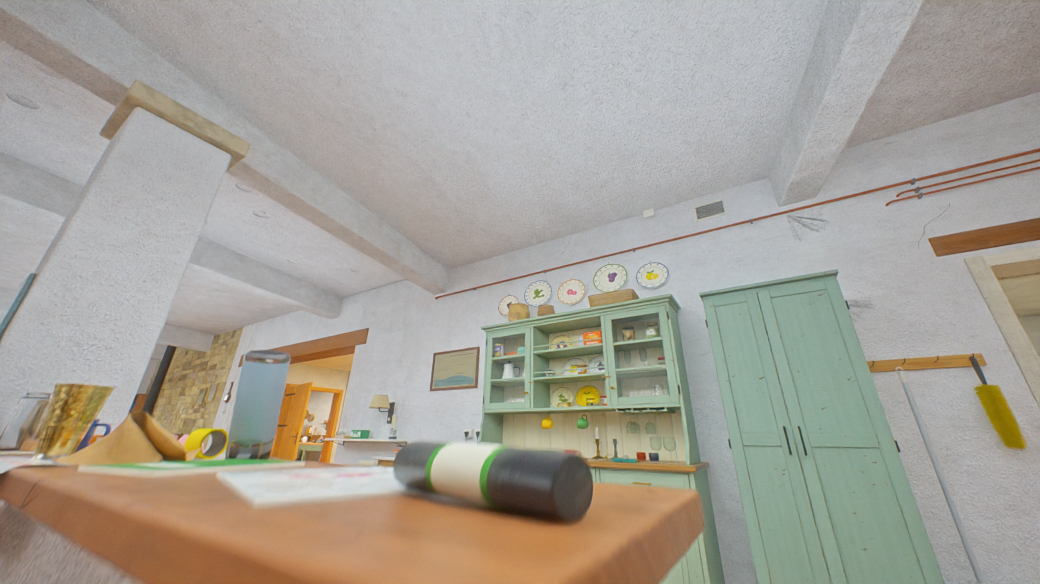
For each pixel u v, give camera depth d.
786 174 2.446
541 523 0.234
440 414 3.716
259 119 2.336
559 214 3.284
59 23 1.617
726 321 2.172
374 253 3.405
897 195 2.322
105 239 1.592
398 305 4.677
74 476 0.457
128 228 1.661
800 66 1.965
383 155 2.622
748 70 1.989
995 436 1.809
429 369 4.009
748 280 2.628
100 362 1.510
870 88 1.777
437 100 2.189
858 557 1.589
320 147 2.556
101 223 1.592
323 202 2.810
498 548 0.179
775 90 2.101
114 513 0.285
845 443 1.724
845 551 1.615
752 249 2.683
